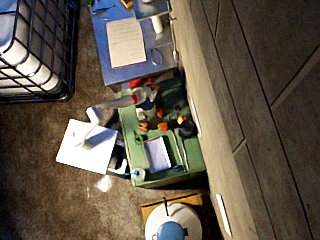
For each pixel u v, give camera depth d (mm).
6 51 2271
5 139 3383
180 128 2305
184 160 2251
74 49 3537
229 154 906
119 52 2446
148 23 2037
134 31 2477
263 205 609
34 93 3108
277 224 531
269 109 417
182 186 3003
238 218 1092
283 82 341
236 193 975
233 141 765
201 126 1684
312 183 329
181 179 2643
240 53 490
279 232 530
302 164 346
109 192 3083
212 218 2892
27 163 3277
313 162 314
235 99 615
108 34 2501
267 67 381
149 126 2301
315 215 341
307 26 255
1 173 3287
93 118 1833
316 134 291
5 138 3386
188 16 1044
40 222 3097
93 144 2456
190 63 1393
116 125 3255
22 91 3131
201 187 2977
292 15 277
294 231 438
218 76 741
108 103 1893
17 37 2421
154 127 2346
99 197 3083
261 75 413
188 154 2258
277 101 382
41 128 3360
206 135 1516
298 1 258
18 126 3403
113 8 2573
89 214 3053
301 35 270
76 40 3587
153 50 2426
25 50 2518
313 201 338
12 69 2549
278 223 523
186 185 3000
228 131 802
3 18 2393
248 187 724
